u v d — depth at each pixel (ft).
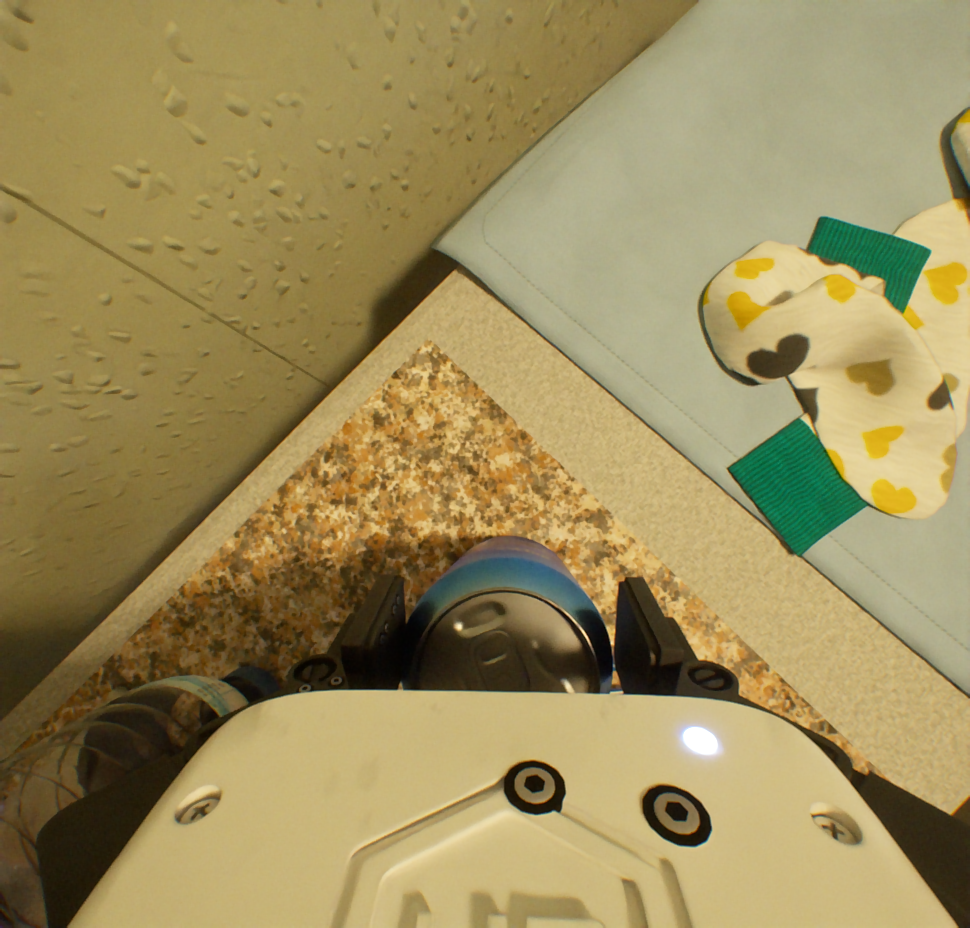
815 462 0.833
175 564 0.885
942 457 0.815
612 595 0.840
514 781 0.220
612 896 0.179
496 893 0.180
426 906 0.176
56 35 0.486
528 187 0.881
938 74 0.872
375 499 0.868
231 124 0.670
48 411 0.793
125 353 0.820
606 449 0.864
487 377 0.881
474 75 0.949
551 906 0.176
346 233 1.014
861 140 0.871
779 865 0.189
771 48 0.887
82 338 0.741
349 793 0.217
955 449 0.814
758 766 0.232
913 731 0.814
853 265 0.849
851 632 0.827
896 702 0.817
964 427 0.818
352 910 0.172
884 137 0.869
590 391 0.871
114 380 0.845
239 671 0.820
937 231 0.847
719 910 0.173
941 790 0.807
